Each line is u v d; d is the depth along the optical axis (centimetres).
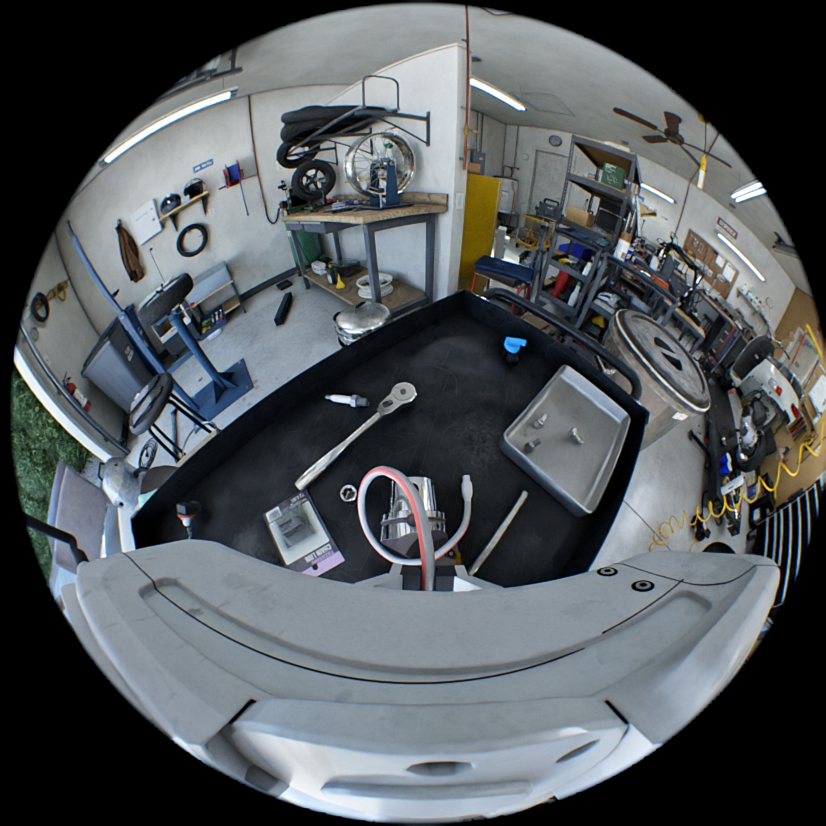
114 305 41.5
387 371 36.9
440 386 35.1
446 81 34.9
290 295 205.8
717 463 78.2
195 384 145.8
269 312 199.9
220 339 180.8
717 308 135.8
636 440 25.3
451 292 162.8
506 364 38.0
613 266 121.6
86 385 56.6
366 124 73.7
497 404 33.2
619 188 91.0
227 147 72.9
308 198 134.3
